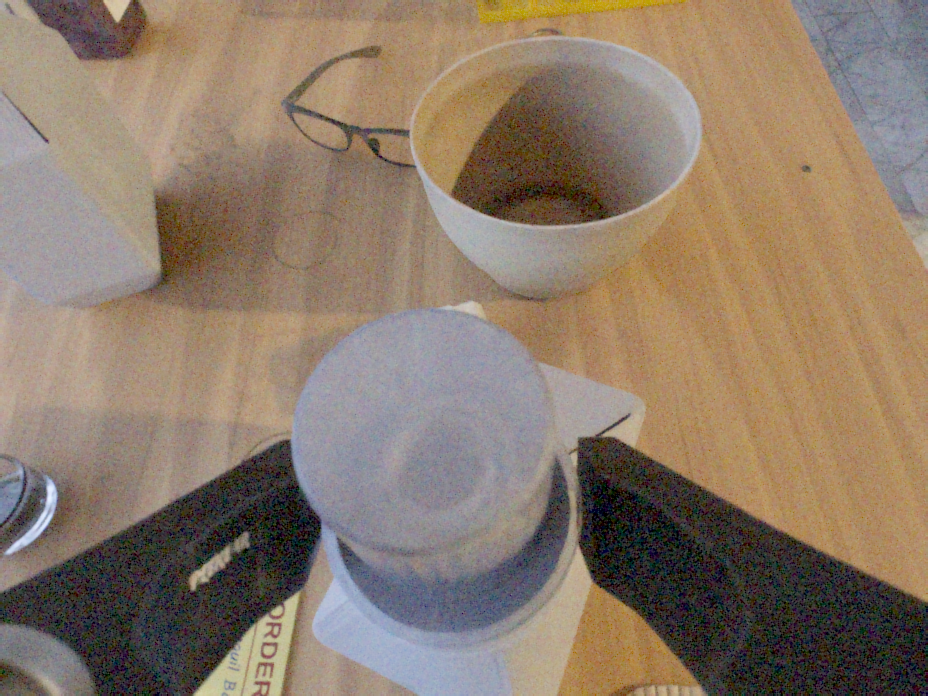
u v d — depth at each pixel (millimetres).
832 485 322
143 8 615
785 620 78
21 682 55
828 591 84
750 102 484
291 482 117
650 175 379
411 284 410
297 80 537
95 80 556
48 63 344
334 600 178
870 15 1831
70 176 327
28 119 312
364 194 458
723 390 354
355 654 178
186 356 391
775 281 392
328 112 511
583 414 204
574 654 288
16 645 57
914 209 1432
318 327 396
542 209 417
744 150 456
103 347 399
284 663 292
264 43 570
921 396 345
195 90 539
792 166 444
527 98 399
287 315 403
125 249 377
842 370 356
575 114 403
